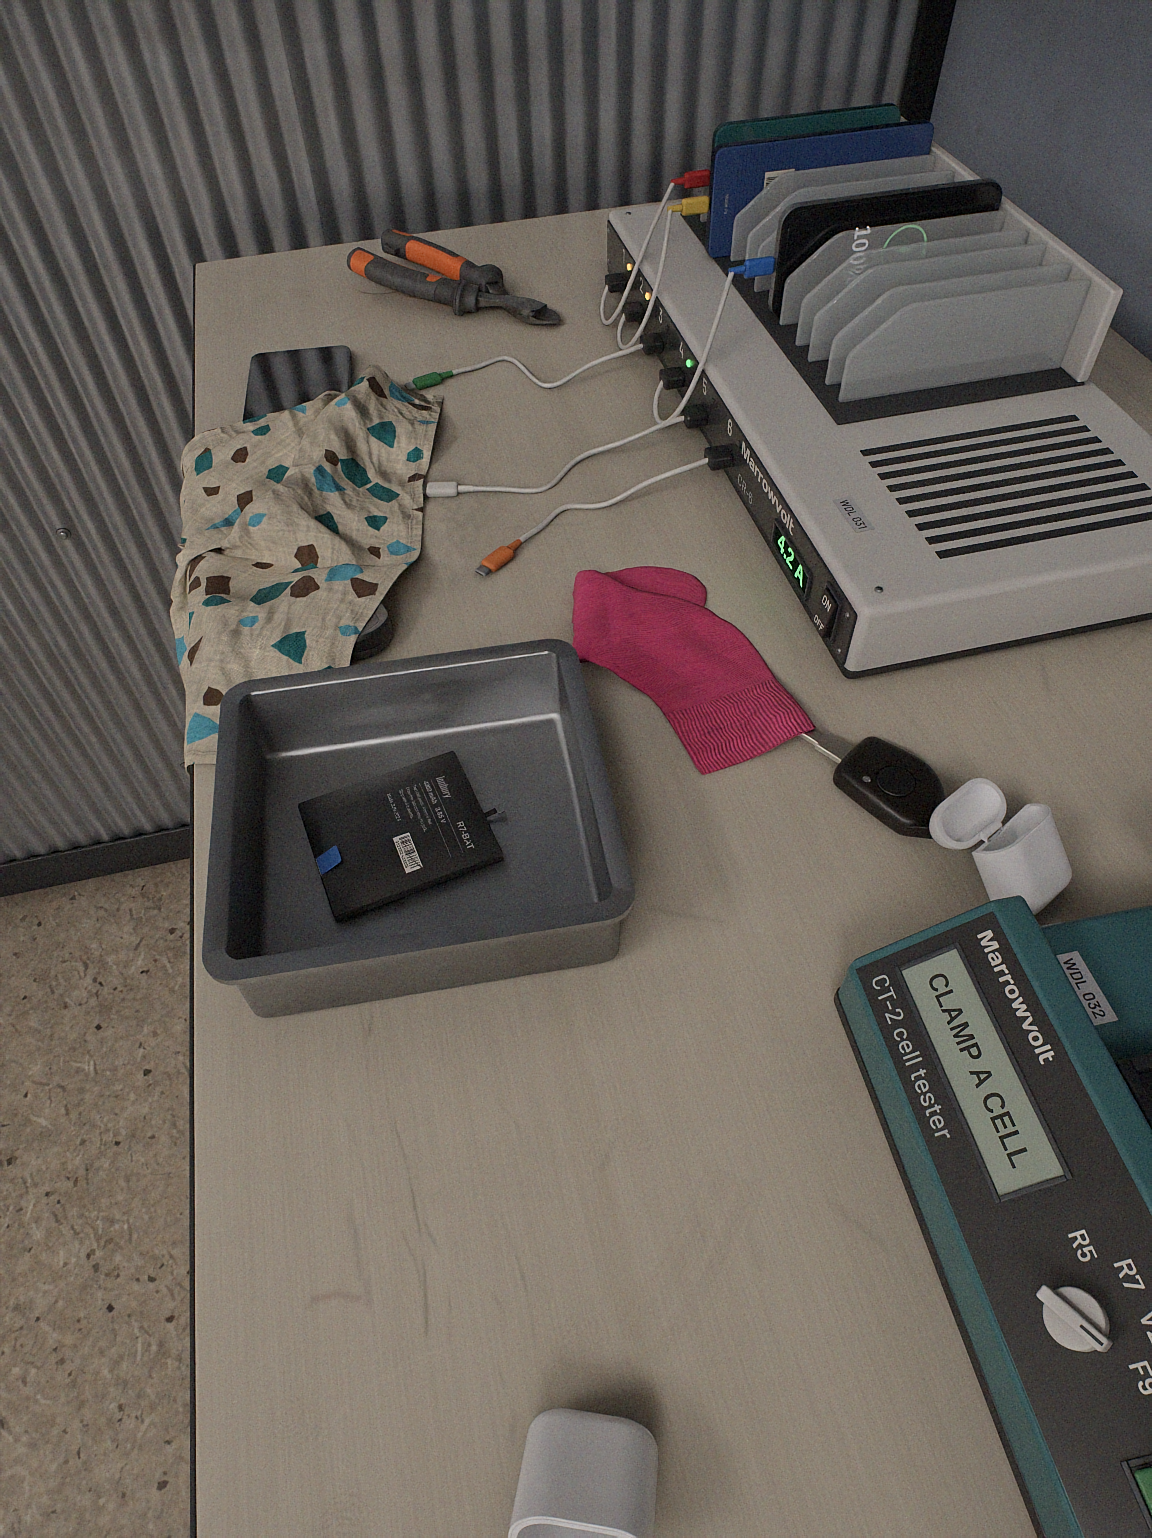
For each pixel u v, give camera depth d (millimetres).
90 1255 1200
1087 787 485
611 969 430
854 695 527
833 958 431
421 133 885
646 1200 370
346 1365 339
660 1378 334
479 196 936
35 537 1091
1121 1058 362
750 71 907
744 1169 376
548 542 615
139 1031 1382
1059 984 350
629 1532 279
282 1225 368
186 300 947
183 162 859
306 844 472
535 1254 359
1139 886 449
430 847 459
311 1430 327
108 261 901
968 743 504
